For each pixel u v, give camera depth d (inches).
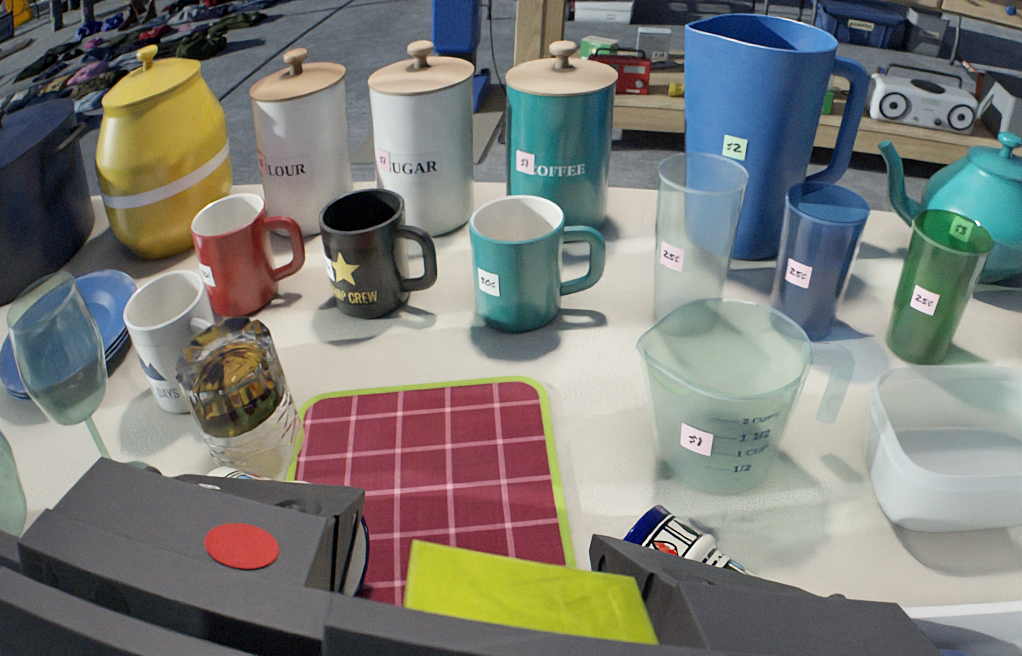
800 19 176.39
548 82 26.63
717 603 4.62
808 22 178.30
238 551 3.18
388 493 19.84
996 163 30.82
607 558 6.42
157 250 25.36
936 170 116.63
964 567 21.53
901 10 212.12
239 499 3.62
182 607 2.58
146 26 148.17
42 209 21.85
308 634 2.85
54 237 23.19
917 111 103.88
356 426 21.41
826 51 26.42
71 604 2.14
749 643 4.27
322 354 23.63
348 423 21.43
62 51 138.44
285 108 24.58
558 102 26.62
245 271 23.22
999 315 32.03
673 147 107.29
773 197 29.93
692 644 4.31
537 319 26.05
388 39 135.98
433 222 29.36
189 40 123.11
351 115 104.95
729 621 4.45
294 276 26.57
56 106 22.42
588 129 27.99
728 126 27.81
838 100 109.10
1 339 20.11
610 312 27.83
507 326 25.77
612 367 25.60
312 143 26.25
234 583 2.90
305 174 26.83
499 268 24.17
